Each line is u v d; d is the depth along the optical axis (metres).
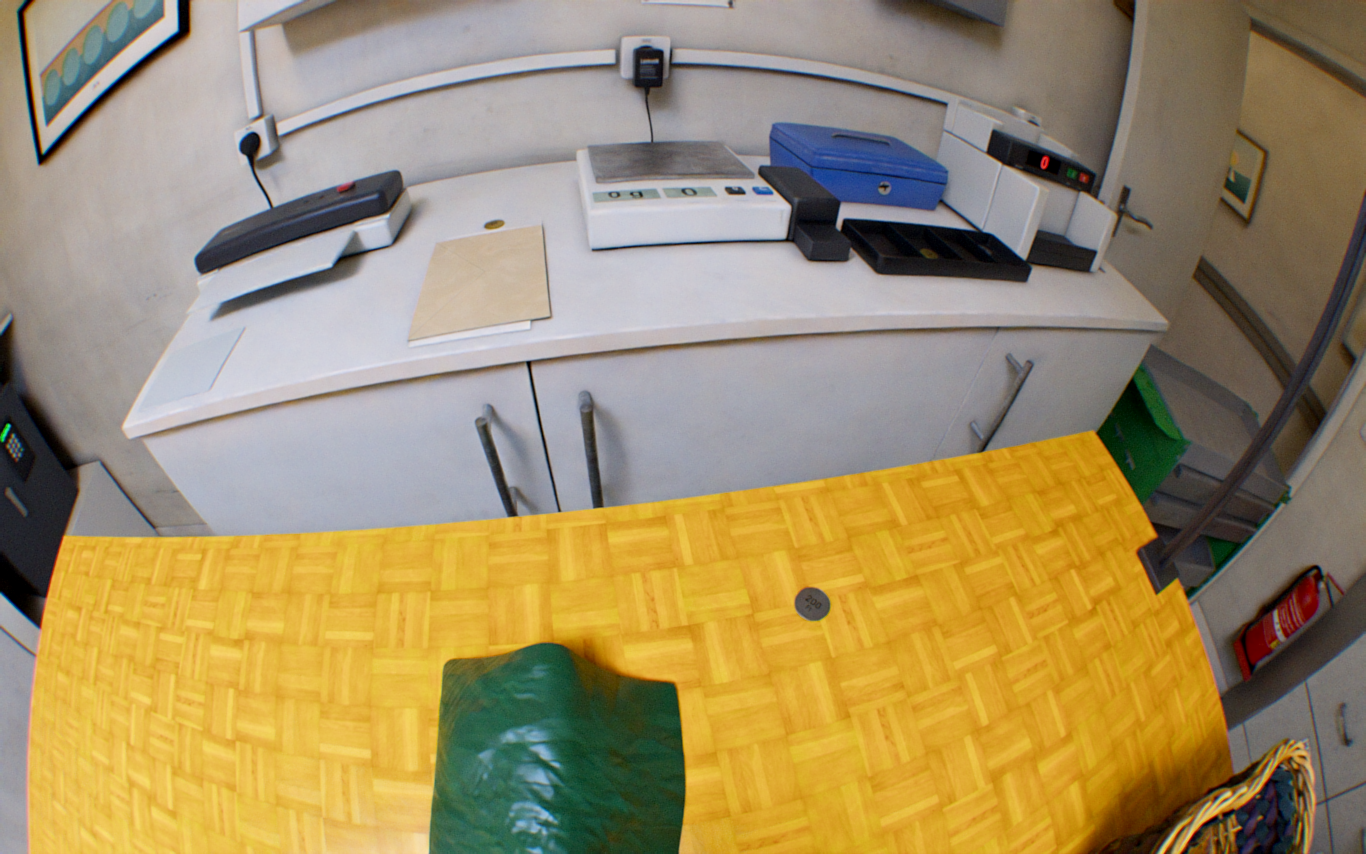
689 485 0.624
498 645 0.329
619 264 0.502
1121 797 0.203
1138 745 0.232
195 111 0.427
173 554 0.331
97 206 0.402
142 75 0.288
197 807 0.172
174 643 0.269
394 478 0.512
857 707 0.304
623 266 0.499
